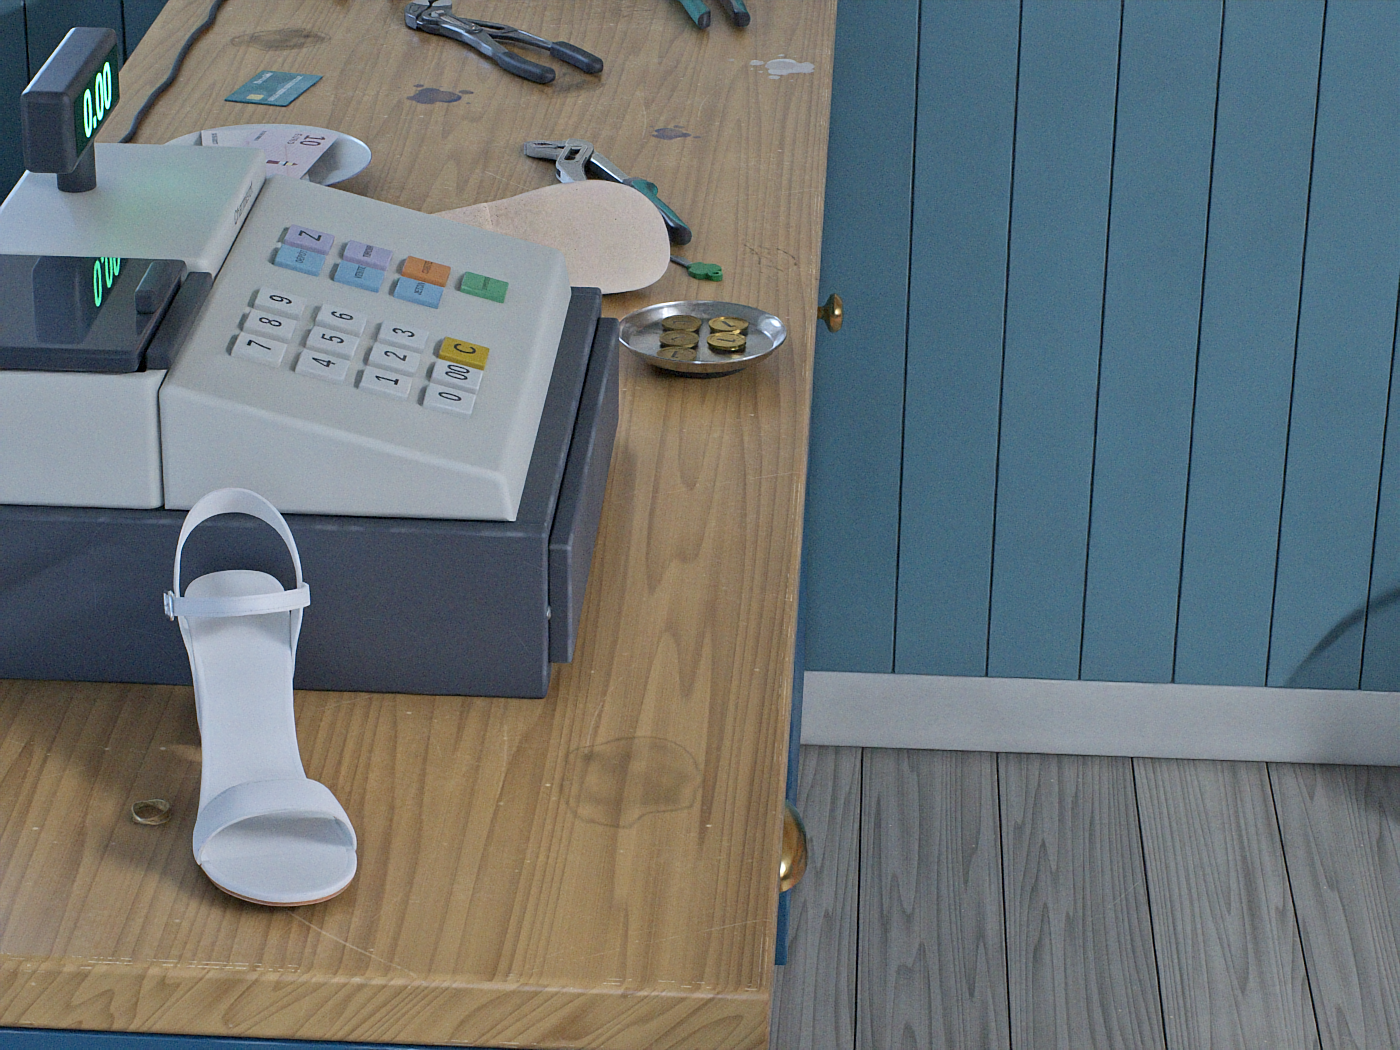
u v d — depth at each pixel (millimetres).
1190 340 3652
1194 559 3753
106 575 1919
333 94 2932
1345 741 3830
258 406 1890
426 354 2013
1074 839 3686
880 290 3648
